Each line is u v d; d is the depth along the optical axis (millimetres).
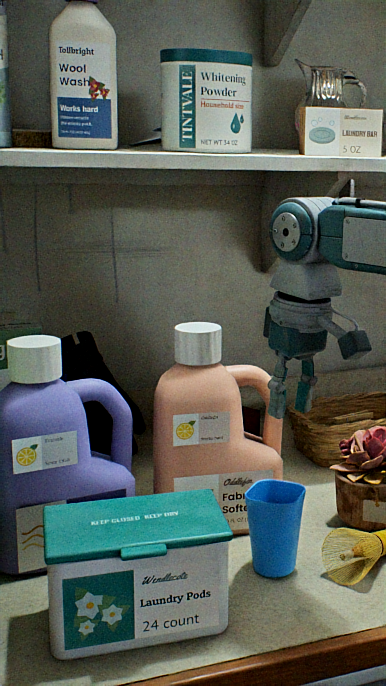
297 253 887
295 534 995
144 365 1505
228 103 1102
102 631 835
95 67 1050
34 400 954
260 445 1110
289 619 917
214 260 1518
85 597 822
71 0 1044
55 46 1038
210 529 864
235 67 1100
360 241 840
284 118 1518
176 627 861
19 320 1237
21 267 1389
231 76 1098
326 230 867
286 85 1508
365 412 1436
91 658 838
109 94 1067
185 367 1060
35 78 1341
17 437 946
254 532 986
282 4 1382
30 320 1239
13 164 984
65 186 1392
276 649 864
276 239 900
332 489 1253
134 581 836
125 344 1484
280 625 905
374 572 1021
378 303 1670
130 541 833
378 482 1088
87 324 1451
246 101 1127
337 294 928
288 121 1522
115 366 1485
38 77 1343
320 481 1280
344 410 1462
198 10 1421
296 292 902
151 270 1476
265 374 1105
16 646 853
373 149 1193
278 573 993
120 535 845
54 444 964
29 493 963
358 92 1565
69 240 1411
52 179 1363
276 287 921
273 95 1502
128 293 1468
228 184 1481
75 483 987
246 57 1114
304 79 1519
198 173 1456
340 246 858
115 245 1443
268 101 1500
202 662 838
